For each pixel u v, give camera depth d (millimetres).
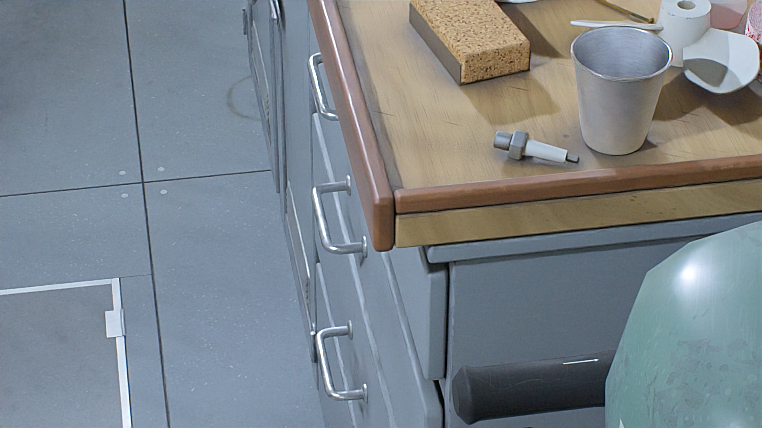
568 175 1296
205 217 2814
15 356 2550
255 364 2538
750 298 978
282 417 2451
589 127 1334
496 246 1316
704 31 1428
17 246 2754
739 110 1393
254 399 2480
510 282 1345
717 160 1311
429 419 1432
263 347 2567
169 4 3341
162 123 3024
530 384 1172
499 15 1451
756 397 917
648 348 987
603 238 1329
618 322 1389
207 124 3022
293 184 2466
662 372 968
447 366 1400
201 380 2511
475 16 1450
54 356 2550
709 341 952
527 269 1340
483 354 1385
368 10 1513
